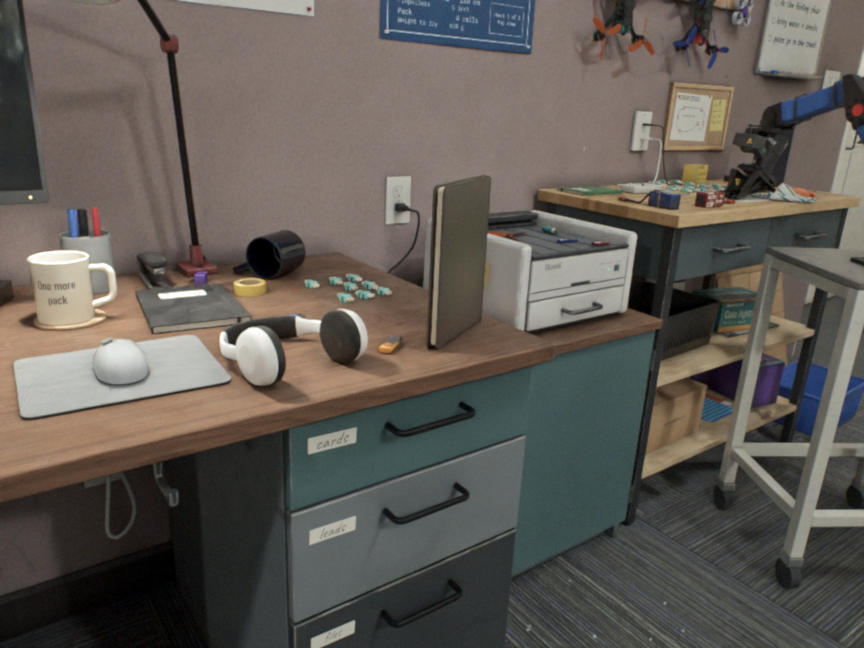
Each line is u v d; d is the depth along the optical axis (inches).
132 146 49.55
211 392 31.94
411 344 39.30
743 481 82.00
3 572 52.83
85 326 39.56
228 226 55.47
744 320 82.82
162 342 37.46
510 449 42.64
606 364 59.34
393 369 35.59
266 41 53.02
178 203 52.62
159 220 52.15
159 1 47.89
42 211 47.36
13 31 36.99
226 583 46.24
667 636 57.39
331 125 58.24
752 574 65.56
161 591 59.91
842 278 56.22
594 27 72.81
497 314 55.74
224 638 49.08
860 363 123.05
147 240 52.05
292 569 35.17
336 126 58.54
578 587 62.74
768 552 68.95
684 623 58.93
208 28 50.28
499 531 44.38
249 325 37.87
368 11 57.26
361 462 35.74
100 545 56.85
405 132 62.76
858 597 63.07
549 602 60.69
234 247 56.28
